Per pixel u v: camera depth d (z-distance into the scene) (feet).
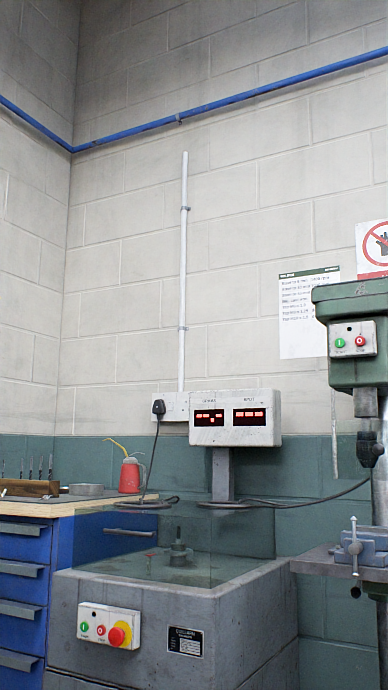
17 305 7.002
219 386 6.352
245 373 6.224
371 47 6.183
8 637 4.999
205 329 6.572
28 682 4.807
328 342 4.209
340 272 5.900
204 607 3.862
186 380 6.584
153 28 7.840
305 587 5.505
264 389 5.582
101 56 8.252
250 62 6.935
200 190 6.961
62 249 7.851
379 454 3.838
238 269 6.499
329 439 5.647
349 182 6.029
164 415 6.466
